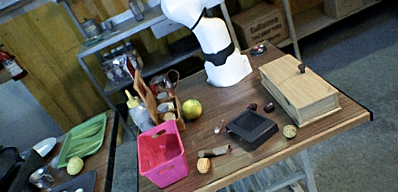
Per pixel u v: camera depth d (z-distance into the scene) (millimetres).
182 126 924
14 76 2287
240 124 799
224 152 759
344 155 1497
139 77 923
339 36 2502
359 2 2229
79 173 962
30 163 1008
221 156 765
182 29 2531
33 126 2854
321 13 2430
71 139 1184
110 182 887
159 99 980
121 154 2313
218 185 699
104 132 1131
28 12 2195
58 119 2640
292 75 833
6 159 960
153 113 917
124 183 2002
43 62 2419
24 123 2825
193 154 816
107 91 2167
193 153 819
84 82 2547
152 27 1997
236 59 1029
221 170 724
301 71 819
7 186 894
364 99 1769
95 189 858
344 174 1408
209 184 701
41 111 2778
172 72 2692
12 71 2262
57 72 2491
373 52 2124
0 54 2202
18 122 2812
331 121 715
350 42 2356
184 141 882
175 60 2156
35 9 2196
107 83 2314
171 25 1981
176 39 2573
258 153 722
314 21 2356
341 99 765
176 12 910
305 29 2300
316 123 729
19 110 2746
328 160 1510
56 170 1036
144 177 816
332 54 2314
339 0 2173
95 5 2302
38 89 2471
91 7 2303
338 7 2197
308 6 2649
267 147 727
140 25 1970
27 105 2728
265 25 2183
